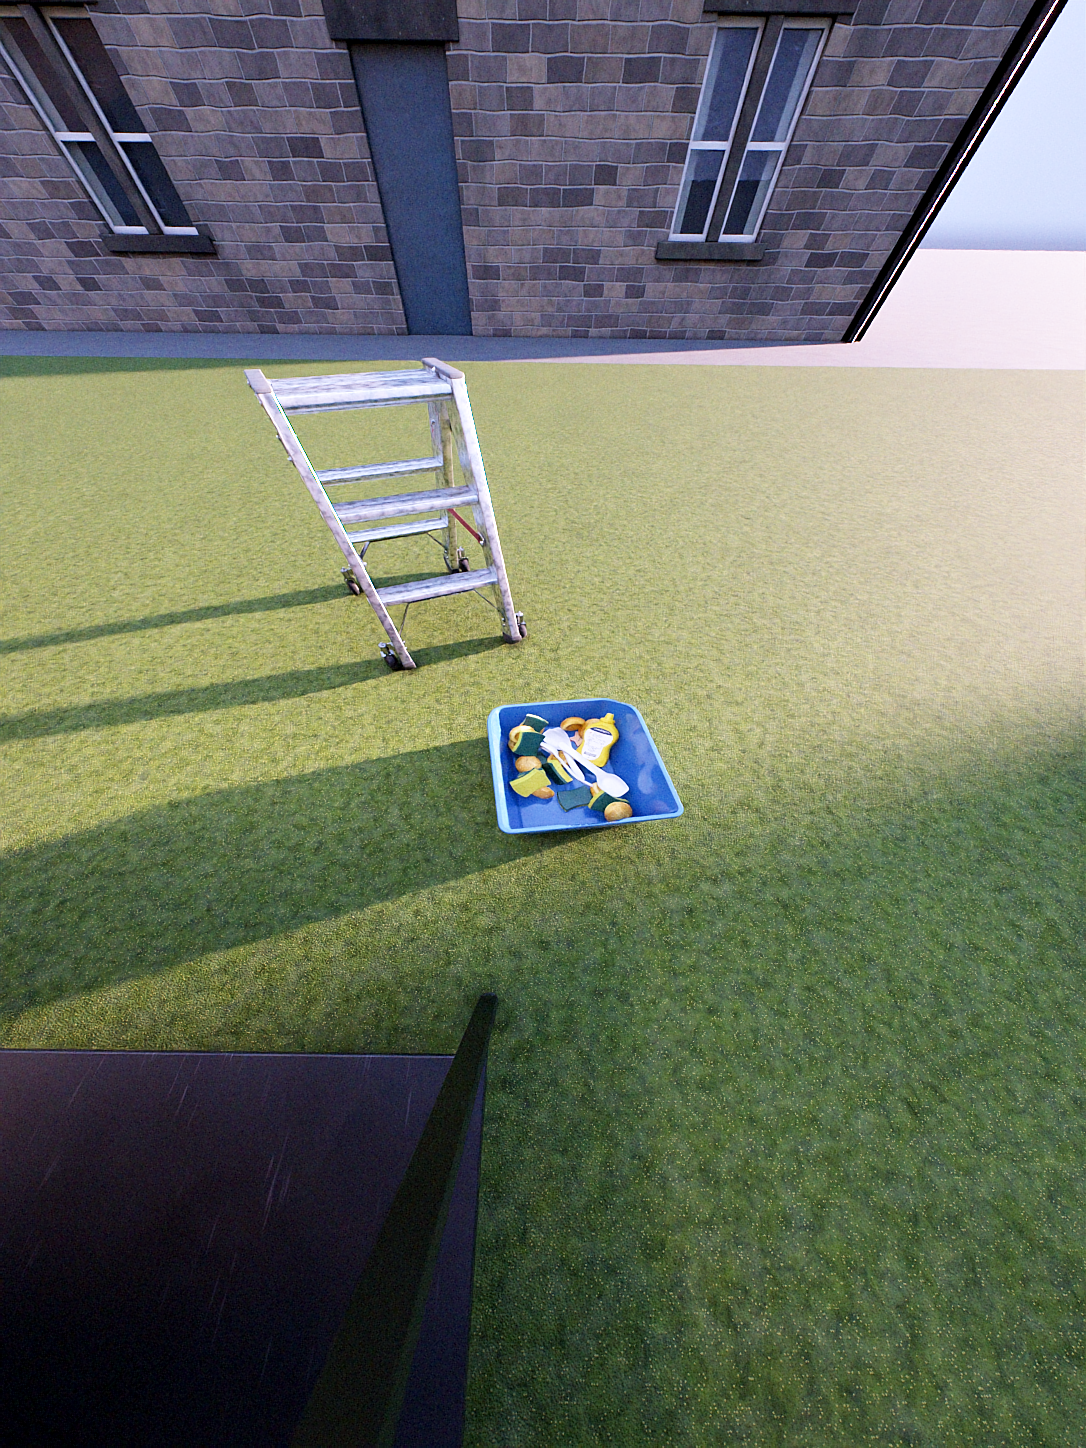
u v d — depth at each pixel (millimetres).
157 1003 725
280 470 2281
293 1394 369
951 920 823
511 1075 667
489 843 917
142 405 3055
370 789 1002
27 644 1332
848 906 839
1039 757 1081
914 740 1113
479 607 1482
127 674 1248
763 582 1603
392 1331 174
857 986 750
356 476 1014
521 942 791
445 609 1472
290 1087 499
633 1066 676
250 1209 437
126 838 917
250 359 4103
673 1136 624
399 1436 356
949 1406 483
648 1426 473
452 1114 340
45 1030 699
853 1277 542
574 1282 537
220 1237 425
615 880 868
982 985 753
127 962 764
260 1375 375
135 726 1120
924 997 740
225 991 737
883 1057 686
